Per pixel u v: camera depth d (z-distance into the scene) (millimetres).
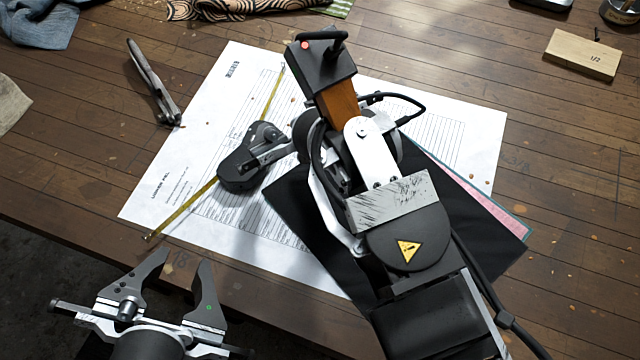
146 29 725
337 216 553
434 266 302
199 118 634
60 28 727
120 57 695
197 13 718
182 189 578
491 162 591
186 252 536
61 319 1359
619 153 596
